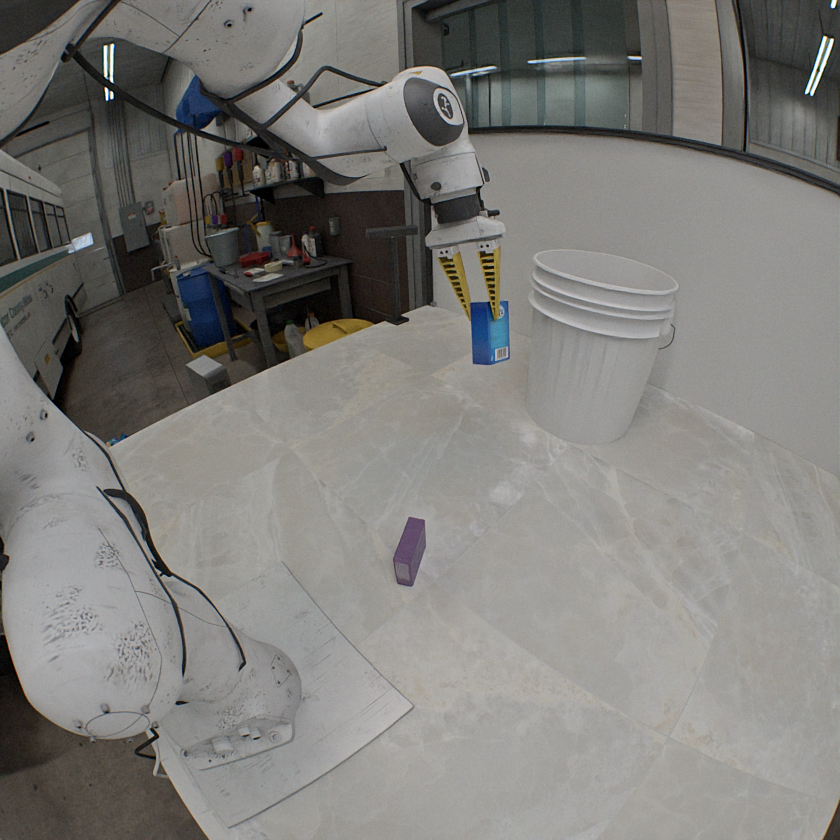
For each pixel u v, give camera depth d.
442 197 0.422
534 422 0.813
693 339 0.781
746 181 0.503
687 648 0.354
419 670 0.392
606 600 0.450
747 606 0.375
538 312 0.695
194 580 0.487
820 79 1.651
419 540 0.498
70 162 4.032
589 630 0.415
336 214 2.093
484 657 0.403
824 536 0.421
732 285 0.645
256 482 0.681
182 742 0.226
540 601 0.465
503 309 0.547
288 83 1.594
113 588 0.122
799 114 2.406
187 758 0.238
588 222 0.860
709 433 0.737
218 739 0.245
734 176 0.520
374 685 0.367
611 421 0.700
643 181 0.694
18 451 0.118
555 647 0.402
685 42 0.495
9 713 0.449
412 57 1.158
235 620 0.431
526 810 0.218
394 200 1.683
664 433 0.752
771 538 0.464
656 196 0.690
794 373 0.587
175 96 4.054
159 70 3.863
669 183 0.649
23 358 1.641
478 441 0.768
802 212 0.429
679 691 0.305
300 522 0.602
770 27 1.394
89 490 0.165
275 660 0.348
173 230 3.328
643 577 0.470
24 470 0.129
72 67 2.184
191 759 0.238
